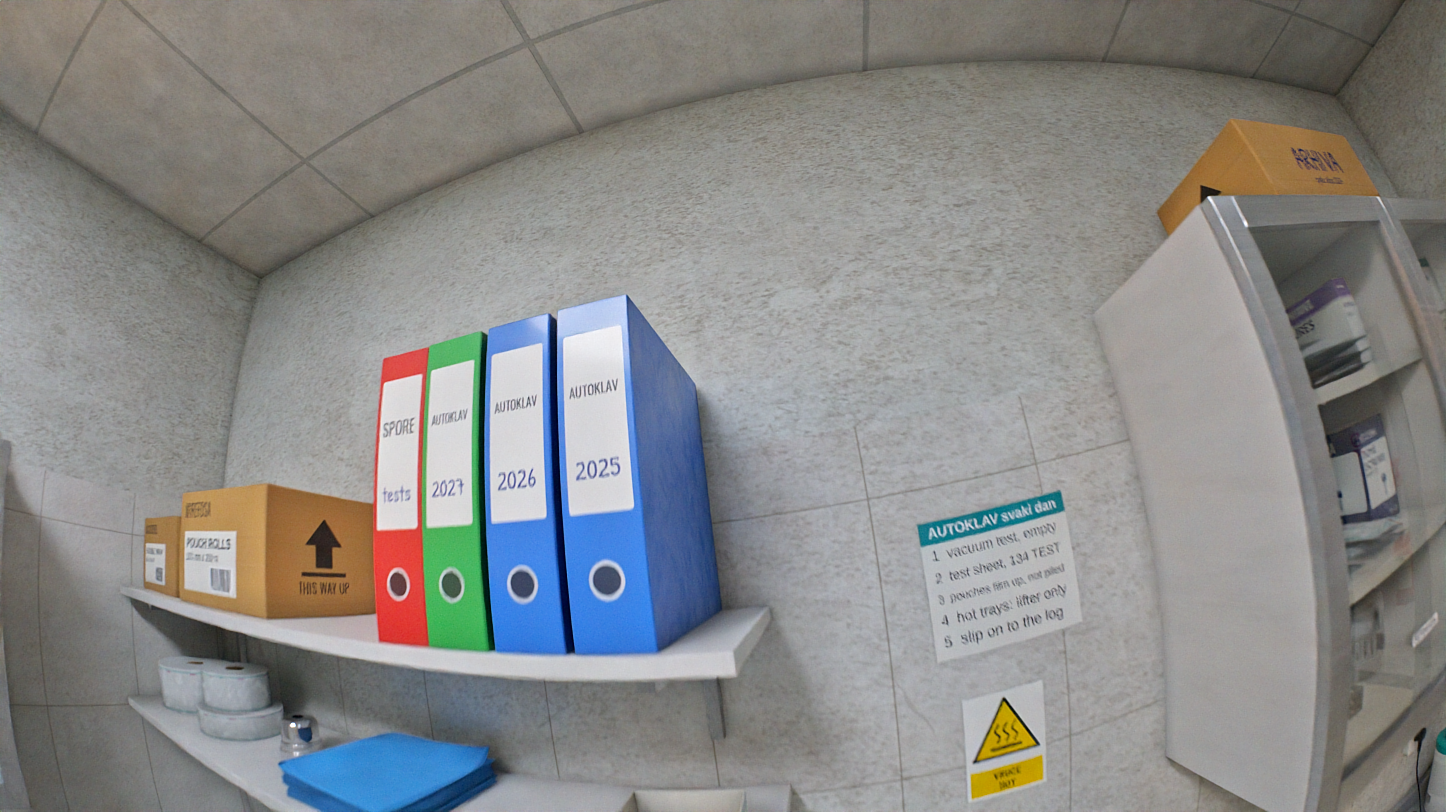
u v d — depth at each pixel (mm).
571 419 443
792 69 864
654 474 458
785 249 783
